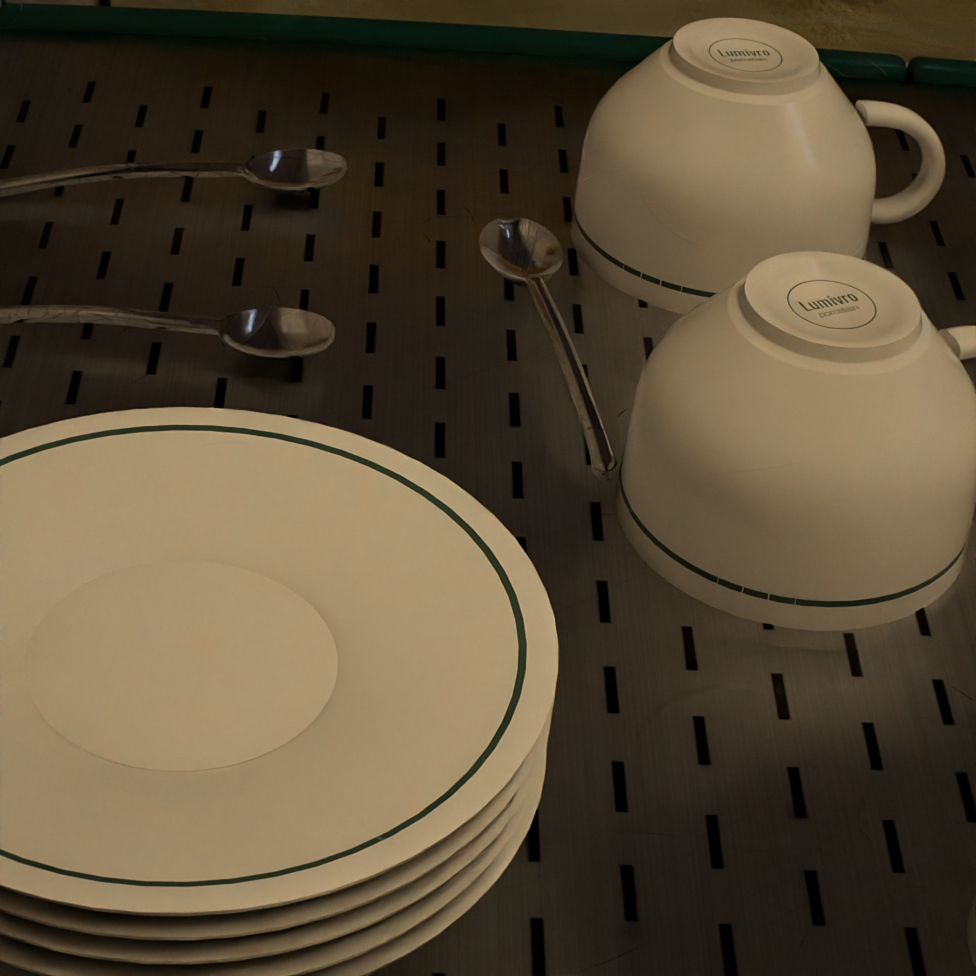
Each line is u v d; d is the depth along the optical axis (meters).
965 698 0.482
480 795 0.390
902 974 0.415
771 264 0.506
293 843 0.381
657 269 0.599
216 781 0.396
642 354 0.585
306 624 0.438
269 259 0.611
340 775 0.398
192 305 0.589
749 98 0.584
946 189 0.674
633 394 0.569
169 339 0.575
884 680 0.485
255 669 0.426
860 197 0.600
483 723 0.408
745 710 0.474
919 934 0.424
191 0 0.874
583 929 0.420
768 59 0.600
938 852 0.442
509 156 0.669
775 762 0.461
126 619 0.435
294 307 0.592
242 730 0.412
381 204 0.640
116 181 0.641
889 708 0.477
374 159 0.662
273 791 0.394
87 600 0.439
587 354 0.583
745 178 0.582
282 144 0.666
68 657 0.424
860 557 0.487
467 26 0.729
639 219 0.596
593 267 0.617
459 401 0.561
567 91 0.708
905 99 0.723
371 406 0.556
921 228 0.652
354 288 0.601
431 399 0.561
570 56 0.730
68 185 0.637
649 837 0.441
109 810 0.386
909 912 0.428
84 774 0.395
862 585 0.492
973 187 0.677
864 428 0.479
